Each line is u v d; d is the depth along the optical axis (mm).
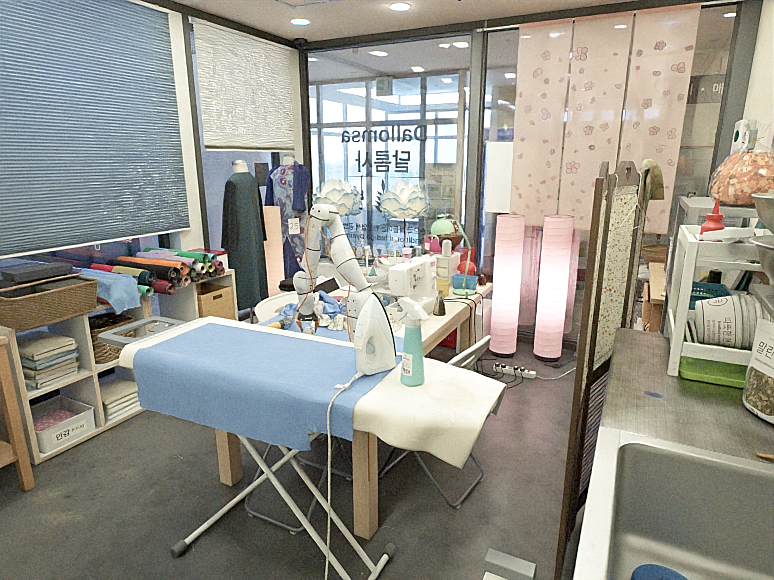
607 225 1807
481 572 1941
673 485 1158
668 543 1187
